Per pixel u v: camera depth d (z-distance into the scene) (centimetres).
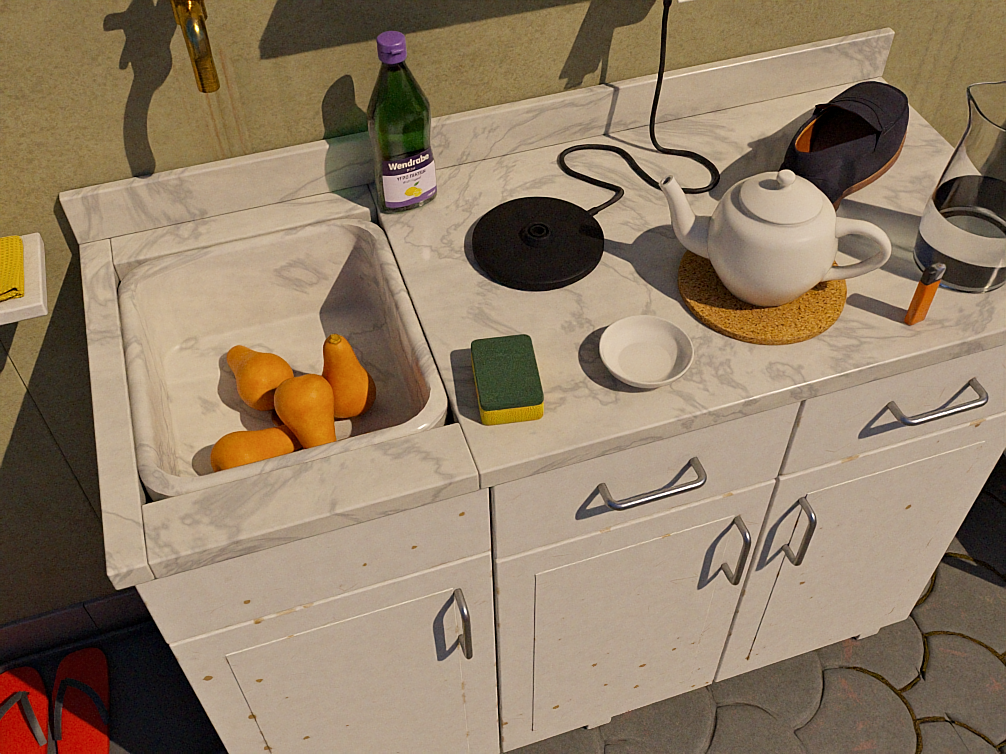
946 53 149.8
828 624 163.8
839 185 123.7
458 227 126.0
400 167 122.5
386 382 127.6
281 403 114.7
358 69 121.4
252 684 119.5
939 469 136.3
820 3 136.1
